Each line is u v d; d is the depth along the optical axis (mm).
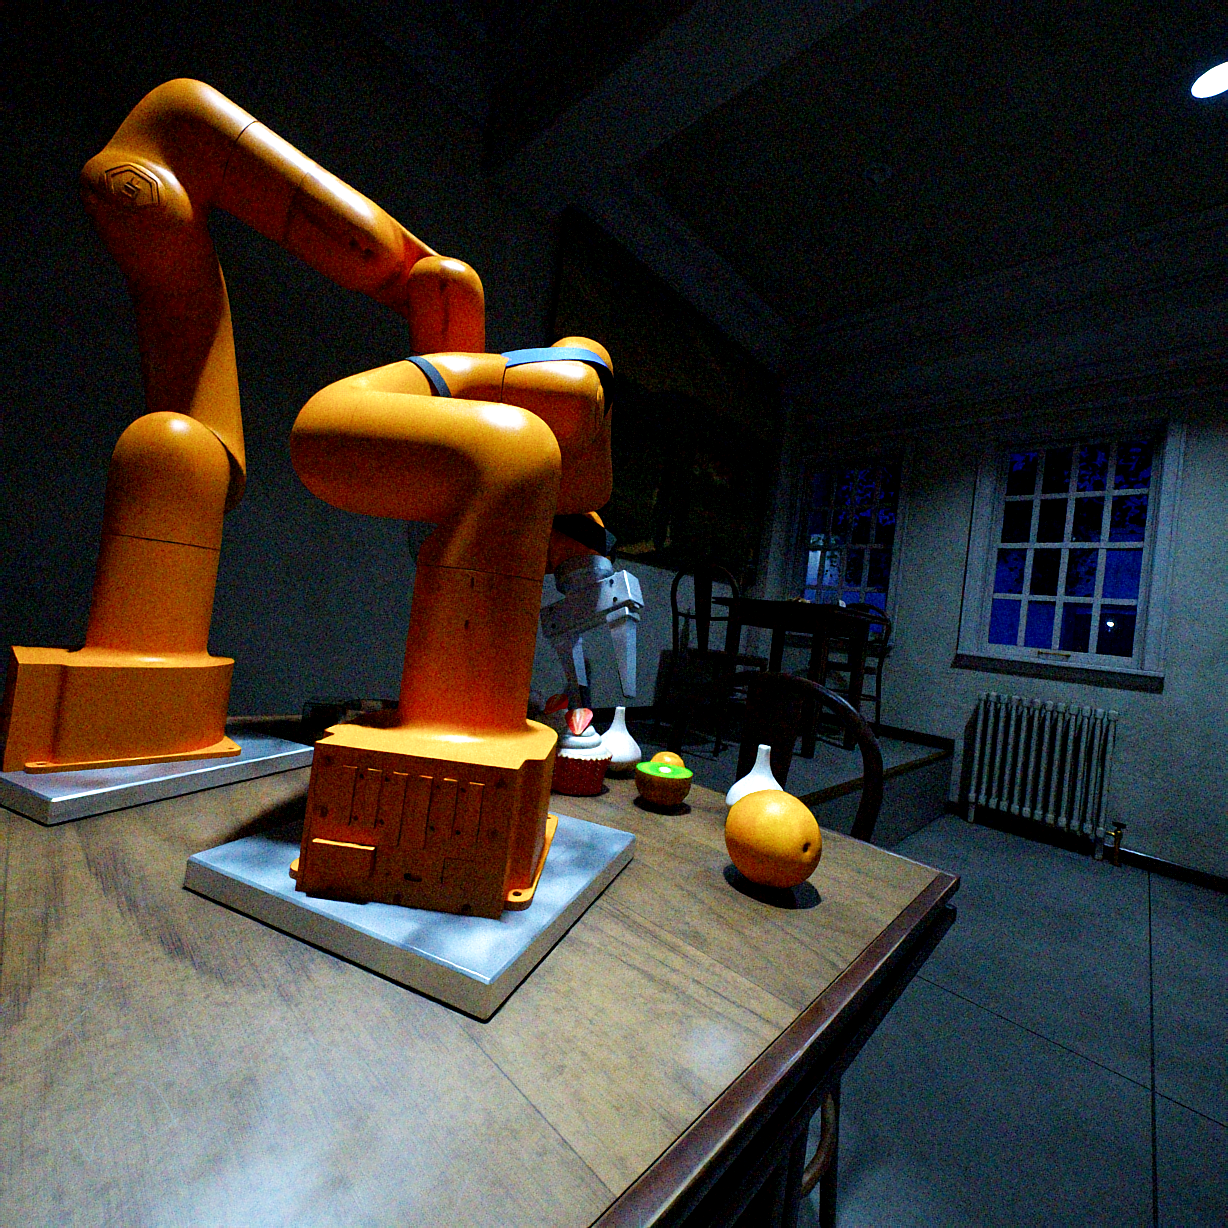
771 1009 260
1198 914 2330
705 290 3296
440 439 322
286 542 1844
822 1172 690
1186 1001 1664
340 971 249
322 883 278
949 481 3623
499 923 272
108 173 420
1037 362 3174
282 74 1742
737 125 2327
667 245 2991
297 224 488
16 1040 194
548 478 340
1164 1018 1564
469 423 325
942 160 2371
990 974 1678
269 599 1821
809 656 4153
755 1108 205
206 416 559
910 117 2200
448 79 2106
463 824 277
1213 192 2363
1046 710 3045
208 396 561
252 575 1782
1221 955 1987
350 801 278
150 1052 196
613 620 664
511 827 278
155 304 524
